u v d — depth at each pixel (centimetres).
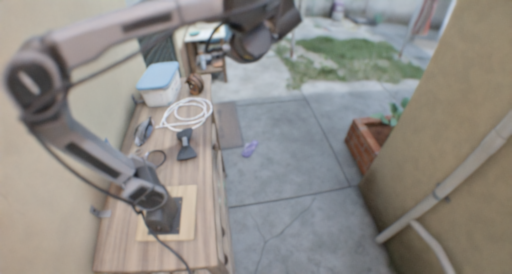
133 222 47.4
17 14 24.3
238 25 31.7
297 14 32.0
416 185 89.7
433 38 416.3
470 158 56.3
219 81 237.9
